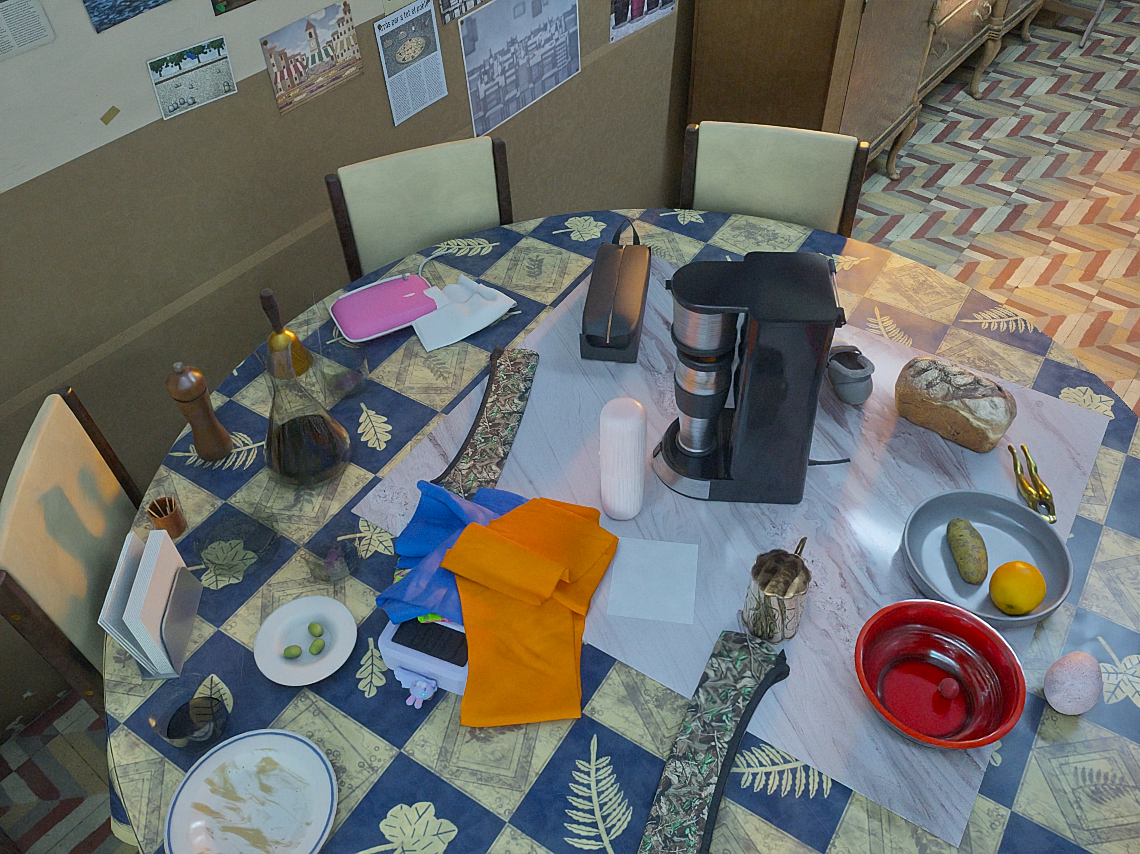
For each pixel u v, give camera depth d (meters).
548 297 1.679
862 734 1.099
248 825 1.042
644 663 1.170
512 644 1.167
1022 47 3.936
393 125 2.005
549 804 1.055
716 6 2.624
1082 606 1.212
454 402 1.501
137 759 1.104
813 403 1.192
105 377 1.723
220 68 1.627
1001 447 1.401
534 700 1.132
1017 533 1.275
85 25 1.421
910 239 3.028
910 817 1.032
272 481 1.397
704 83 2.801
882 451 1.402
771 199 1.830
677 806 1.035
